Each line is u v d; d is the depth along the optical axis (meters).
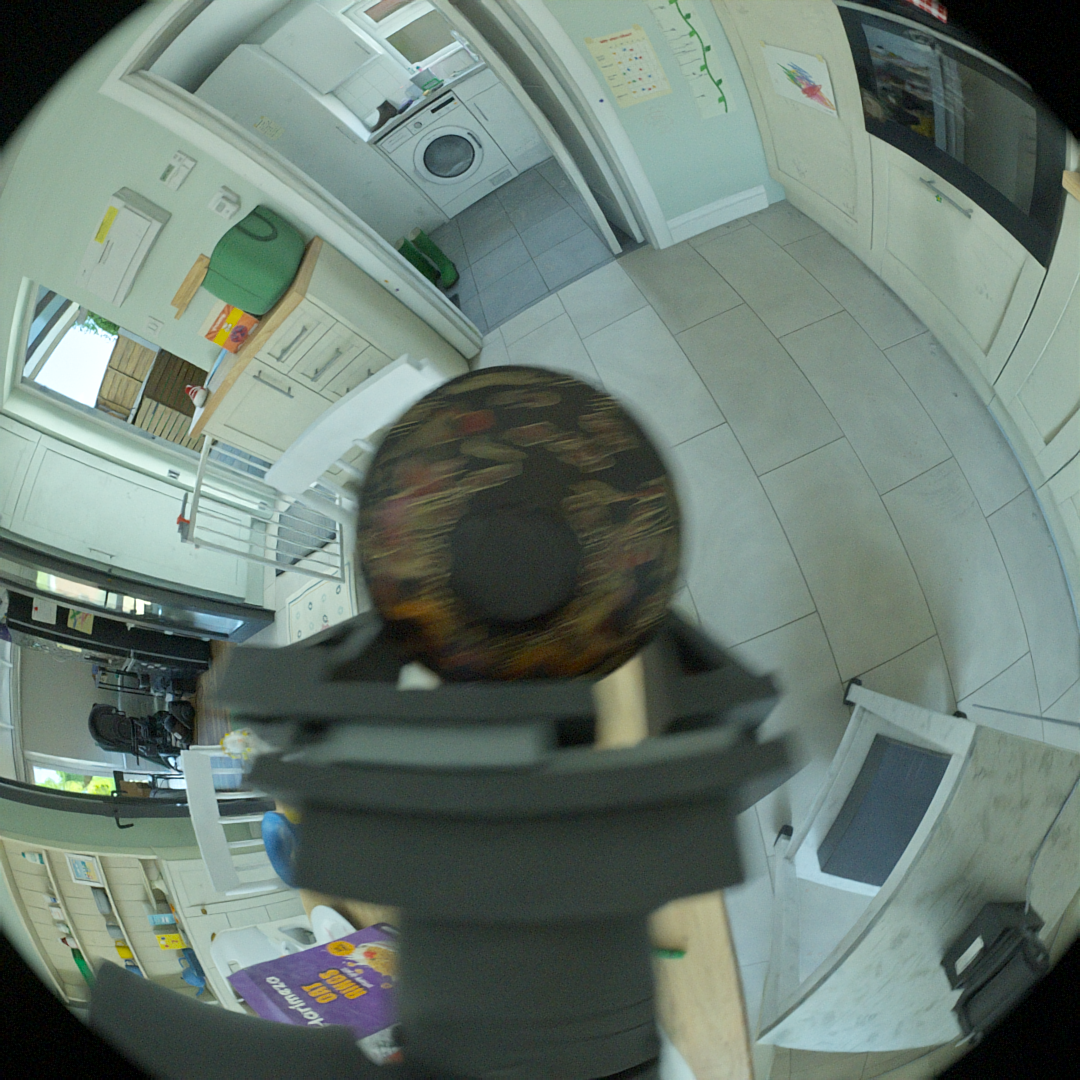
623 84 0.764
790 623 0.943
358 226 1.126
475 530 0.075
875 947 0.170
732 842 0.051
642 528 0.095
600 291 1.529
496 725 0.070
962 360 0.748
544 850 0.054
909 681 0.737
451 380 0.094
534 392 0.094
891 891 0.204
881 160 0.506
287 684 0.074
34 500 0.927
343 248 1.128
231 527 2.125
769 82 0.610
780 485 1.036
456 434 0.090
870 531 0.882
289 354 1.092
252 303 0.866
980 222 0.337
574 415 0.093
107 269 0.642
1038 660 0.507
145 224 0.614
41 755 1.578
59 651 1.462
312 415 1.356
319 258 1.017
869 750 0.599
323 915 0.474
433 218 2.343
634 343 1.383
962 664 0.661
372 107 1.705
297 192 0.877
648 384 1.315
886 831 0.460
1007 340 0.470
